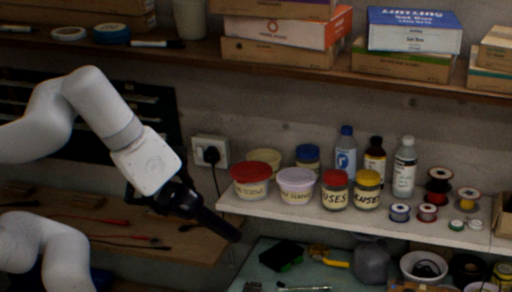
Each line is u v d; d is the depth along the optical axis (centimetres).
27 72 162.1
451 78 128.7
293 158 165.1
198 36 138.2
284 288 162.4
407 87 124.1
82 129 164.9
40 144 92.1
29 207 177.5
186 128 165.2
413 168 151.7
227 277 198.8
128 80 158.9
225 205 148.8
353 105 152.0
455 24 121.7
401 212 145.8
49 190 186.0
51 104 92.0
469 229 147.3
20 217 121.1
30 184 188.2
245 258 174.9
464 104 146.4
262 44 125.6
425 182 162.3
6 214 121.0
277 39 123.9
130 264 203.5
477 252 173.8
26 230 119.2
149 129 104.7
